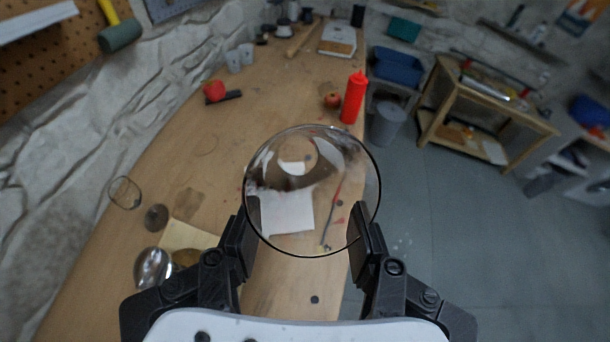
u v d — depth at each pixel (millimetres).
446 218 1435
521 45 1131
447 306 62
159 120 578
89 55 266
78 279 290
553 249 1228
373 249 81
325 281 376
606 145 967
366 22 1526
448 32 1342
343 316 1025
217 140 570
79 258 318
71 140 290
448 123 1847
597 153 1239
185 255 351
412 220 1419
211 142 565
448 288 1106
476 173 1746
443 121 1879
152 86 501
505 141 1995
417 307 63
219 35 747
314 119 644
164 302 60
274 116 641
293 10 1198
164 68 525
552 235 1321
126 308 52
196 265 75
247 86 739
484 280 1117
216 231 418
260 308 335
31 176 216
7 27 106
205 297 59
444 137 1735
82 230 338
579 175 1428
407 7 1301
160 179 479
